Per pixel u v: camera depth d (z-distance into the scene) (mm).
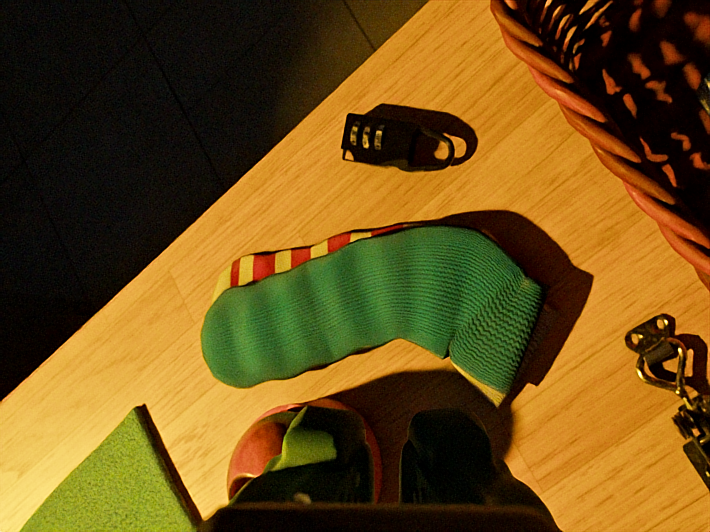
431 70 504
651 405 436
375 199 512
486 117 487
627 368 442
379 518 67
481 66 491
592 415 447
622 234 449
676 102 436
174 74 1709
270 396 530
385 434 495
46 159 1832
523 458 460
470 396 476
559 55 441
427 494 154
